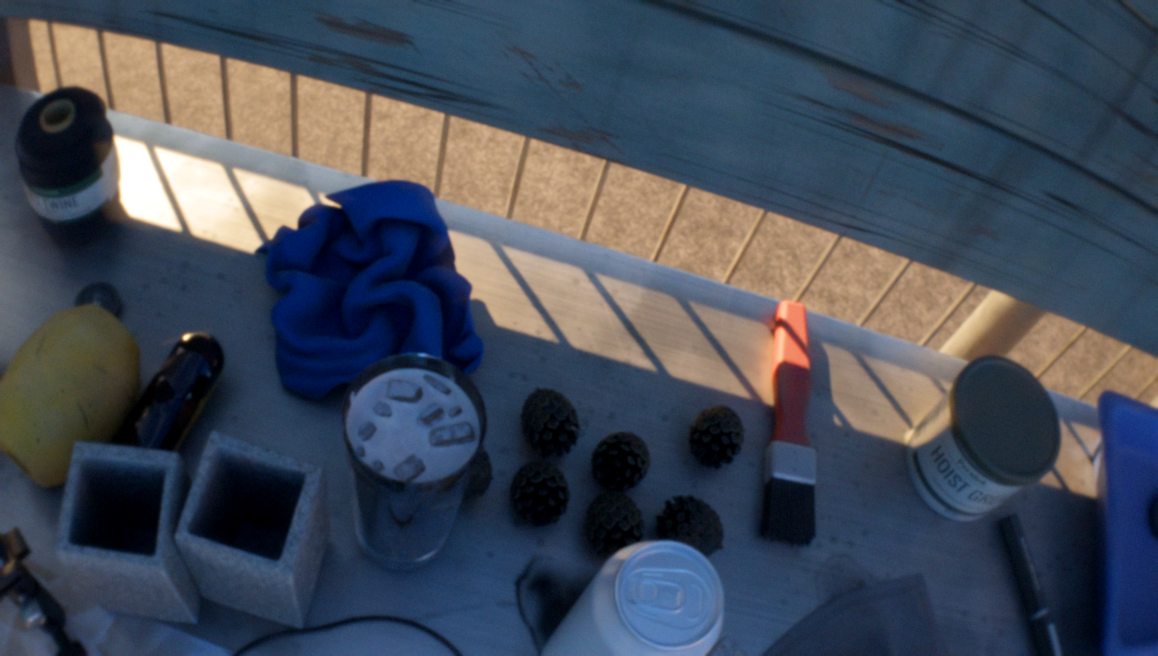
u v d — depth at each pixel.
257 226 0.694
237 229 0.689
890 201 0.662
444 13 0.613
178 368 0.572
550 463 0.606
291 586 0.461
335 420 0.623
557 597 0.587
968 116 0.589
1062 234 0.640
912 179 0.639
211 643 0.524
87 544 0.464
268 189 0.715
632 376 0.688
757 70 0.598
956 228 0.666
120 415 0.546
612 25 0.594
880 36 0.552
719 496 0.648
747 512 0.646
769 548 0.633
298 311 0.631
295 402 0.624
